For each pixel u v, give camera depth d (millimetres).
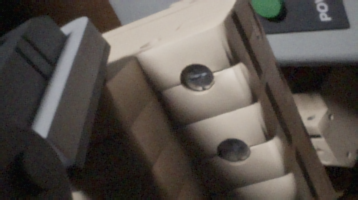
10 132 51
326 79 340
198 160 101
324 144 335
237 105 94
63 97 65
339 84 349
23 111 63
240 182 101
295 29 255
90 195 90
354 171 454
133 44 106
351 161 350
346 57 250
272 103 107
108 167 86
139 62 94
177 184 92
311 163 120
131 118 85
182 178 95
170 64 93
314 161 124
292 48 266
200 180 102
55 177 51
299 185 102
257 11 258
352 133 354
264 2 251
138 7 323
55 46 78
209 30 88
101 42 85
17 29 76
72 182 89
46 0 590
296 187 100
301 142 117
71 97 67
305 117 343
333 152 337
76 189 90
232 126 96
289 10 250
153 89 96
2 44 79
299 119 127
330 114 340
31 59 70
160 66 93
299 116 130
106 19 540
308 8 242
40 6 607
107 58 84
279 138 99
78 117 66
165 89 95
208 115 96
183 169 97
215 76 92
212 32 89
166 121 97
